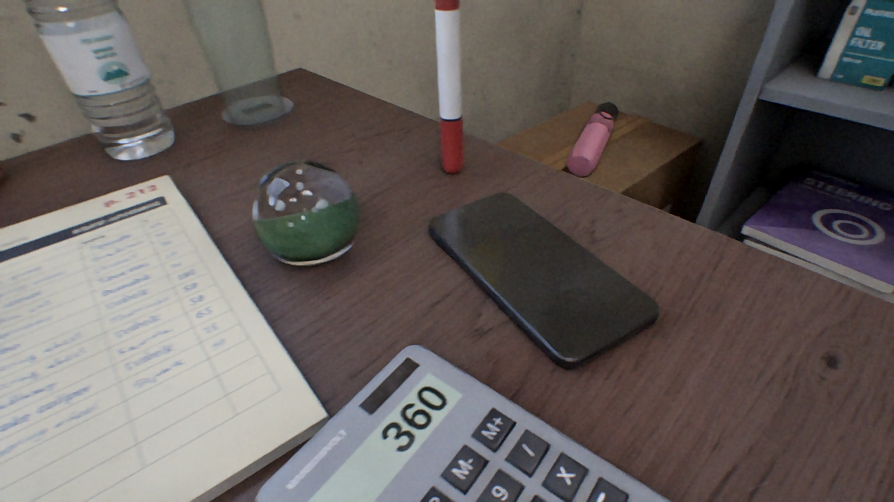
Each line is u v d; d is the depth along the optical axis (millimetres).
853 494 195
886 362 244
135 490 201
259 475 213
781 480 201
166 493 200
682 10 976
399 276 310
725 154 742
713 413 226
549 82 1161
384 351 263
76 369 252
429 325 276
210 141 474
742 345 256
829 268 725
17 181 428
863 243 744
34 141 520
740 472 204
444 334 271
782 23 613
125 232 346
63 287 302
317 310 289
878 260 713
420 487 189
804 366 244
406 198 380
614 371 247
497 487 186
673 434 219
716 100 1013
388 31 775
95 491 201
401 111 510
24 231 352
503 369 251
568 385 242
